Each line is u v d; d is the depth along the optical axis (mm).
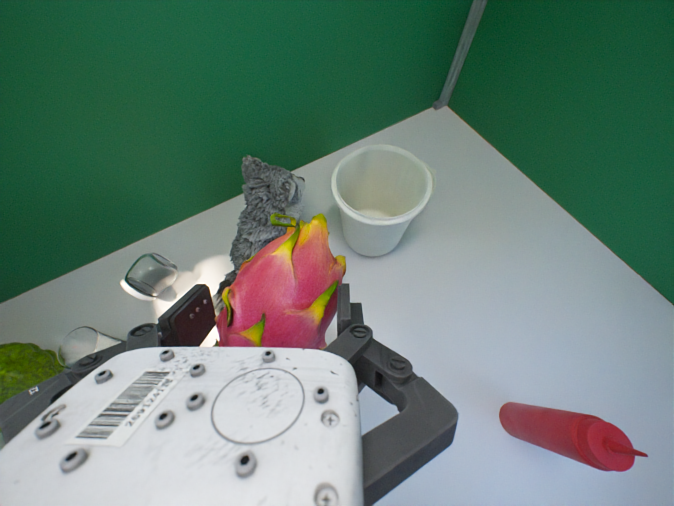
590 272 526
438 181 636
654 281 502
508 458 413
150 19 334
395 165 477
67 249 539
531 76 523
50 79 334
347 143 691
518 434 392
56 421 72
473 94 652
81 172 437
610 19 398
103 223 532
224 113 473
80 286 572
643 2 365
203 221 624
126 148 441
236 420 71
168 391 81
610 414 430
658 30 365
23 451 67
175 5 335
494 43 555
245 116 496
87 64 339
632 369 454
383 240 473
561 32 454
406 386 101
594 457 275
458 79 669
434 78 657
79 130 390
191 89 418
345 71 523
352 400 81
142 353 101
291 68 467
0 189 402
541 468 406
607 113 450
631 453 255
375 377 112
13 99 332
